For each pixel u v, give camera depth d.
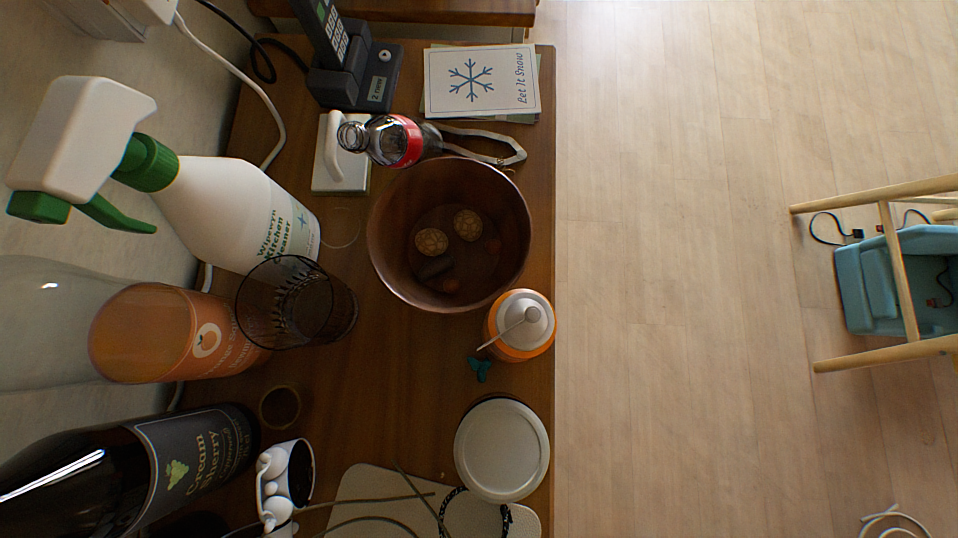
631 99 1.400
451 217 0.432
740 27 1.476
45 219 0.180
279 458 0.319
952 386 1.160
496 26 0.538
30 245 0.286
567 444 1.121
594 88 1.411
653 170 1.332
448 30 0.549
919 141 1.359
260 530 0.339
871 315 1.119
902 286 0.972
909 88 1.411
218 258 0.296
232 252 0.297
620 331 1.199
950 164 1.337
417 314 0.414
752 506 1.082
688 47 1.454
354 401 0.393
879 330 1.110
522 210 0.381
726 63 1.437
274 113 0.443
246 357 0.356
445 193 0.427
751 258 1.256
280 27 0.558
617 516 1.076
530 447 0.321
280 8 0.517
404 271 0.406
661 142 1.358
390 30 0.554
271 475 0.313
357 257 0.429
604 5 1.501
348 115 0.458
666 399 1.151
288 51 0.489
